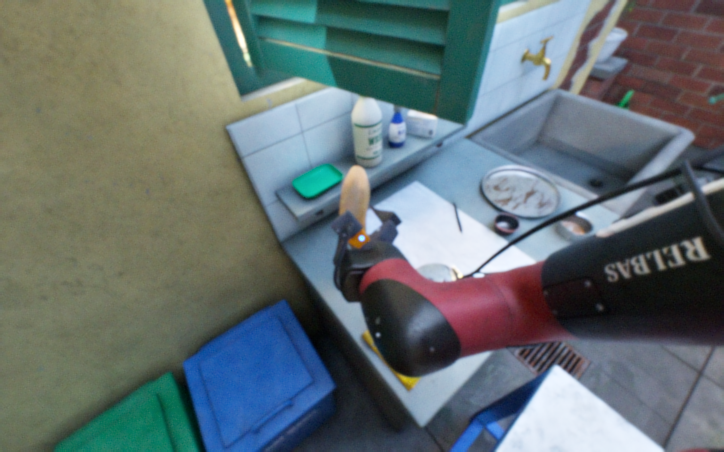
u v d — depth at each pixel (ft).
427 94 1.224
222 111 1.791
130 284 2.089
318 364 2.717
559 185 3.097
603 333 0.707
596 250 0.681
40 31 1.179
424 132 2.710
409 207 2.961
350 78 1.419
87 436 2.438
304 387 2.564
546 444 1.700
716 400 3.766
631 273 0.582
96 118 1.443
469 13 0.945
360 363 3.087
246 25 1.621
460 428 3.717
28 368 1.981
